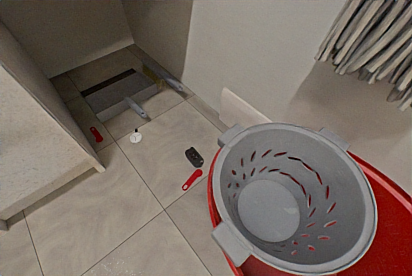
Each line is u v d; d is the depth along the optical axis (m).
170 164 0.634
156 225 0.532
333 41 0.255
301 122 0.469
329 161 0.334
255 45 0.450
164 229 0.526
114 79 0.868
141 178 0.609
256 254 0.239
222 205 0.277
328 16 0.312
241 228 0.304
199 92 0.781
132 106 0.705
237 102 0.602
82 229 0.530
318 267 0.234
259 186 0.425
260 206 0.402
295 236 0.359
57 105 0.565
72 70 0.917
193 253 0.494
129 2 0.822
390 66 0.215
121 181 0.605
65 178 0.591
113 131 0.713
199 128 0.714
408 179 0.353
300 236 0.348
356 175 0.299
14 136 0.375
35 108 0.369
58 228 0.532
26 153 0.410
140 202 0.568
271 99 0.503
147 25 0.811
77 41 0.869
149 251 0.498
